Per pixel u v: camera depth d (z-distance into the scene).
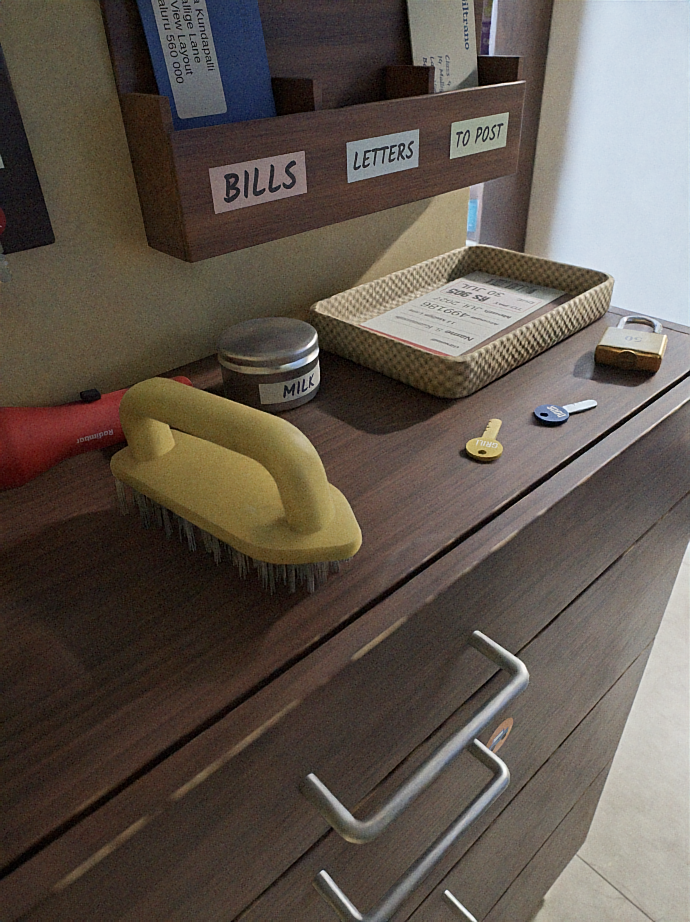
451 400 0.495
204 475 0.361
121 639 0.314
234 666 0.299
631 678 0.759
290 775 0.305
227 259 0.564
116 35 0.430
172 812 0.253
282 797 0.308
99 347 0.517
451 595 0.345
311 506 0.312
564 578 0.457
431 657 0.359
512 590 0.400
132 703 0.285
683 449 0.529
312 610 0.326
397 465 0.427
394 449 0.442
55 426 0.409
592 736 0.741
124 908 0.257
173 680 0.294
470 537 0.369
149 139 0.441
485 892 0.688
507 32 2.028
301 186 0.505
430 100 0.560
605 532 0.478
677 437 0.505
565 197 2.354
